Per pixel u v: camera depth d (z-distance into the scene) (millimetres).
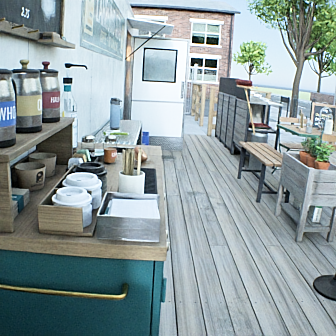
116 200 812
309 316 1862
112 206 776
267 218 3289
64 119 1150
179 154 5721
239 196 3871
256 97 4894
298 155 3220
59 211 699
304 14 12828
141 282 729
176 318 1855
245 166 5216
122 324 759
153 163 1333
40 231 711
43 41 1106
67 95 1690
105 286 731
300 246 2735
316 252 2637
